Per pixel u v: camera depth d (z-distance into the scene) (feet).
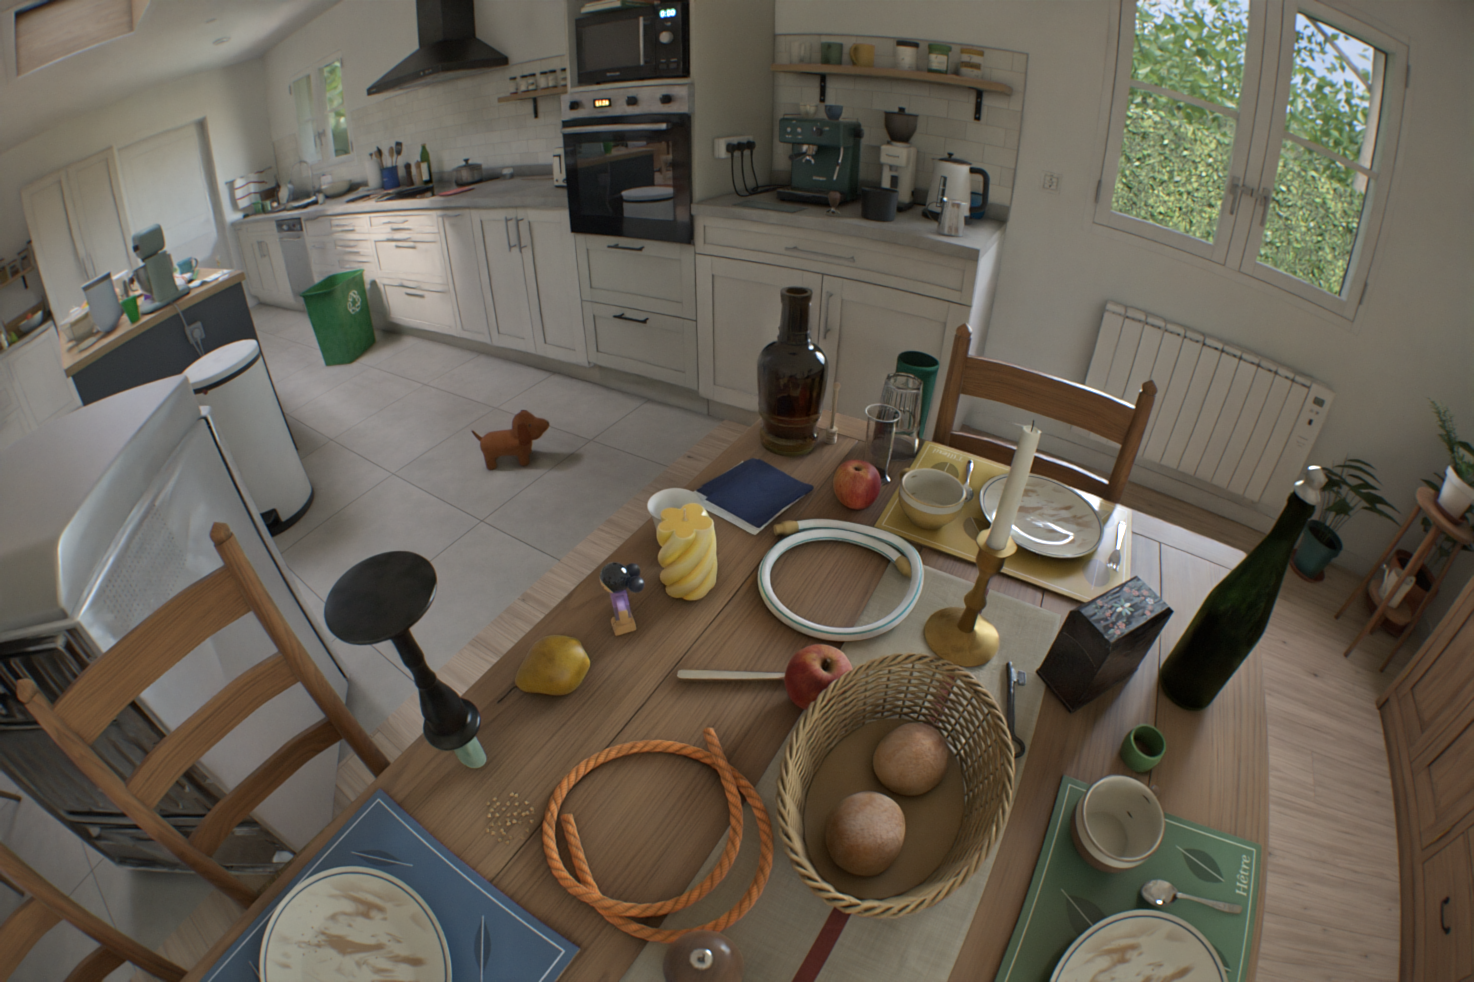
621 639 2.315
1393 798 3.285
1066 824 1.647
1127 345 6.312
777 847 1.674
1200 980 1.114
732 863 1.613
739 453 3.318
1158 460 6.809
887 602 2.464
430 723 1.600
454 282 9.514
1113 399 2.907
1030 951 1.338
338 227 10.525
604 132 6.434
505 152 9.746
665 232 6.880
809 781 1.809
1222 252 5.279
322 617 5.496
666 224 6.808
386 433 8.370
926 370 5.204
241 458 5.888
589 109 6.327
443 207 8.603
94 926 1.165
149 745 2.210
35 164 6.728
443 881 1.509
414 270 9.920
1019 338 7.376
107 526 2.003
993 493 2.957
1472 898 1.571
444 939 1.319
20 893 2.174
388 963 1.260
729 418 8.421
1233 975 1.110
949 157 5.845
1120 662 1.922
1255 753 1.743
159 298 5.403
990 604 2.444
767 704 2.092
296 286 12.939
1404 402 4.512
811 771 1.836
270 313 14.316
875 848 1.520
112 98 7.719
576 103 6.307
